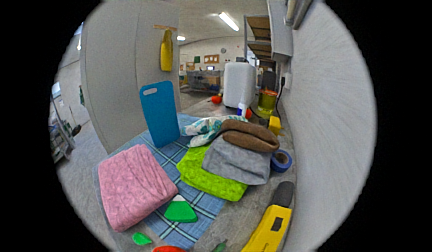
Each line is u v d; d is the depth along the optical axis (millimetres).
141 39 724
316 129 135
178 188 156
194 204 131
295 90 332
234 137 172
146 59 941
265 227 67
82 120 1601
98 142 1129
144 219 82
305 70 206
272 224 68
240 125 186
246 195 145
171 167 198
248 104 431
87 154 749
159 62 1135
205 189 148
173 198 136
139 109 1106
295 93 330
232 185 134
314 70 142
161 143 245
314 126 147
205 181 138
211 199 141
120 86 768
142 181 129
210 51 4925
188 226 92
